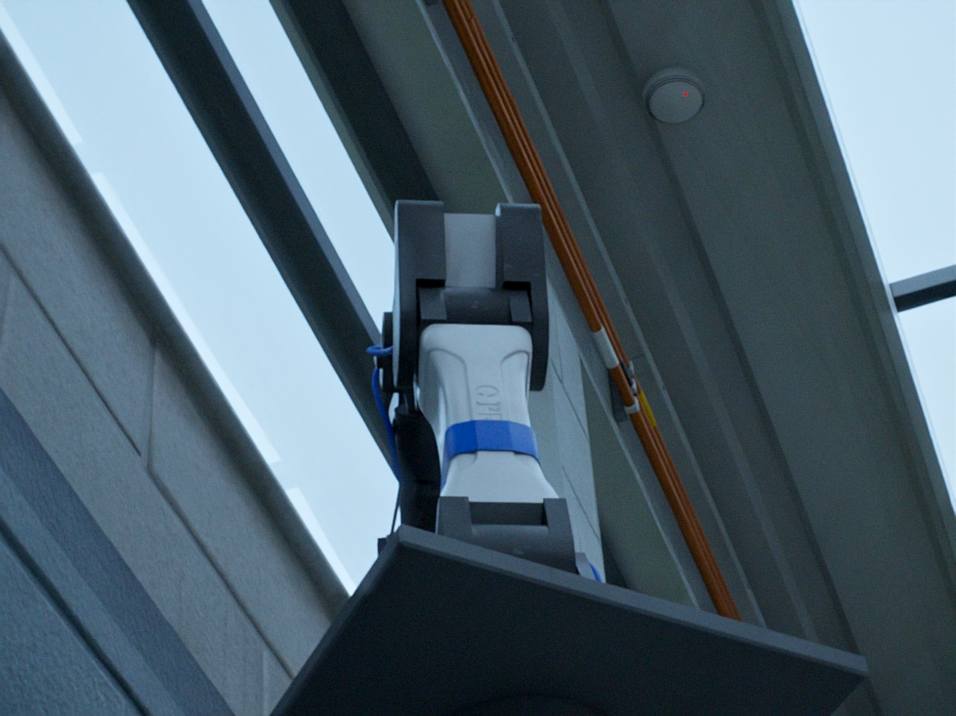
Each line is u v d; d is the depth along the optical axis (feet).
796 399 15.237
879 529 16.190
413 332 4.517
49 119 5.622
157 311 6.079
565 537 3.833
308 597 6.762
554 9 12.999
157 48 8.613
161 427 5.955
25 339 5.237
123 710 5.178
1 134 5.445
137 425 5.800
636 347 13.988
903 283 15.919
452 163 11.698
